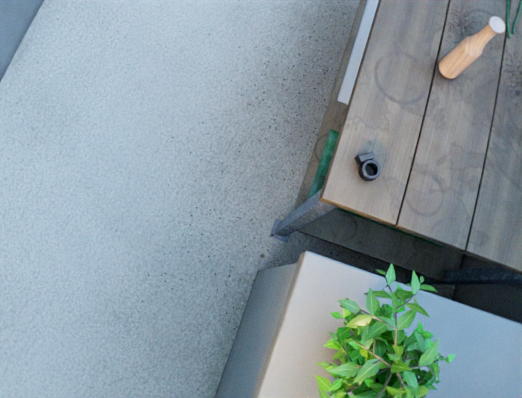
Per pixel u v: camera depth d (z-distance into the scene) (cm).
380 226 144.8
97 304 154.1
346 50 155.2
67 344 150.4
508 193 90.9
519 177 91.9
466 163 91.0
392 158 89.4
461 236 88.0
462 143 91.8
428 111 92.2
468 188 90.0
